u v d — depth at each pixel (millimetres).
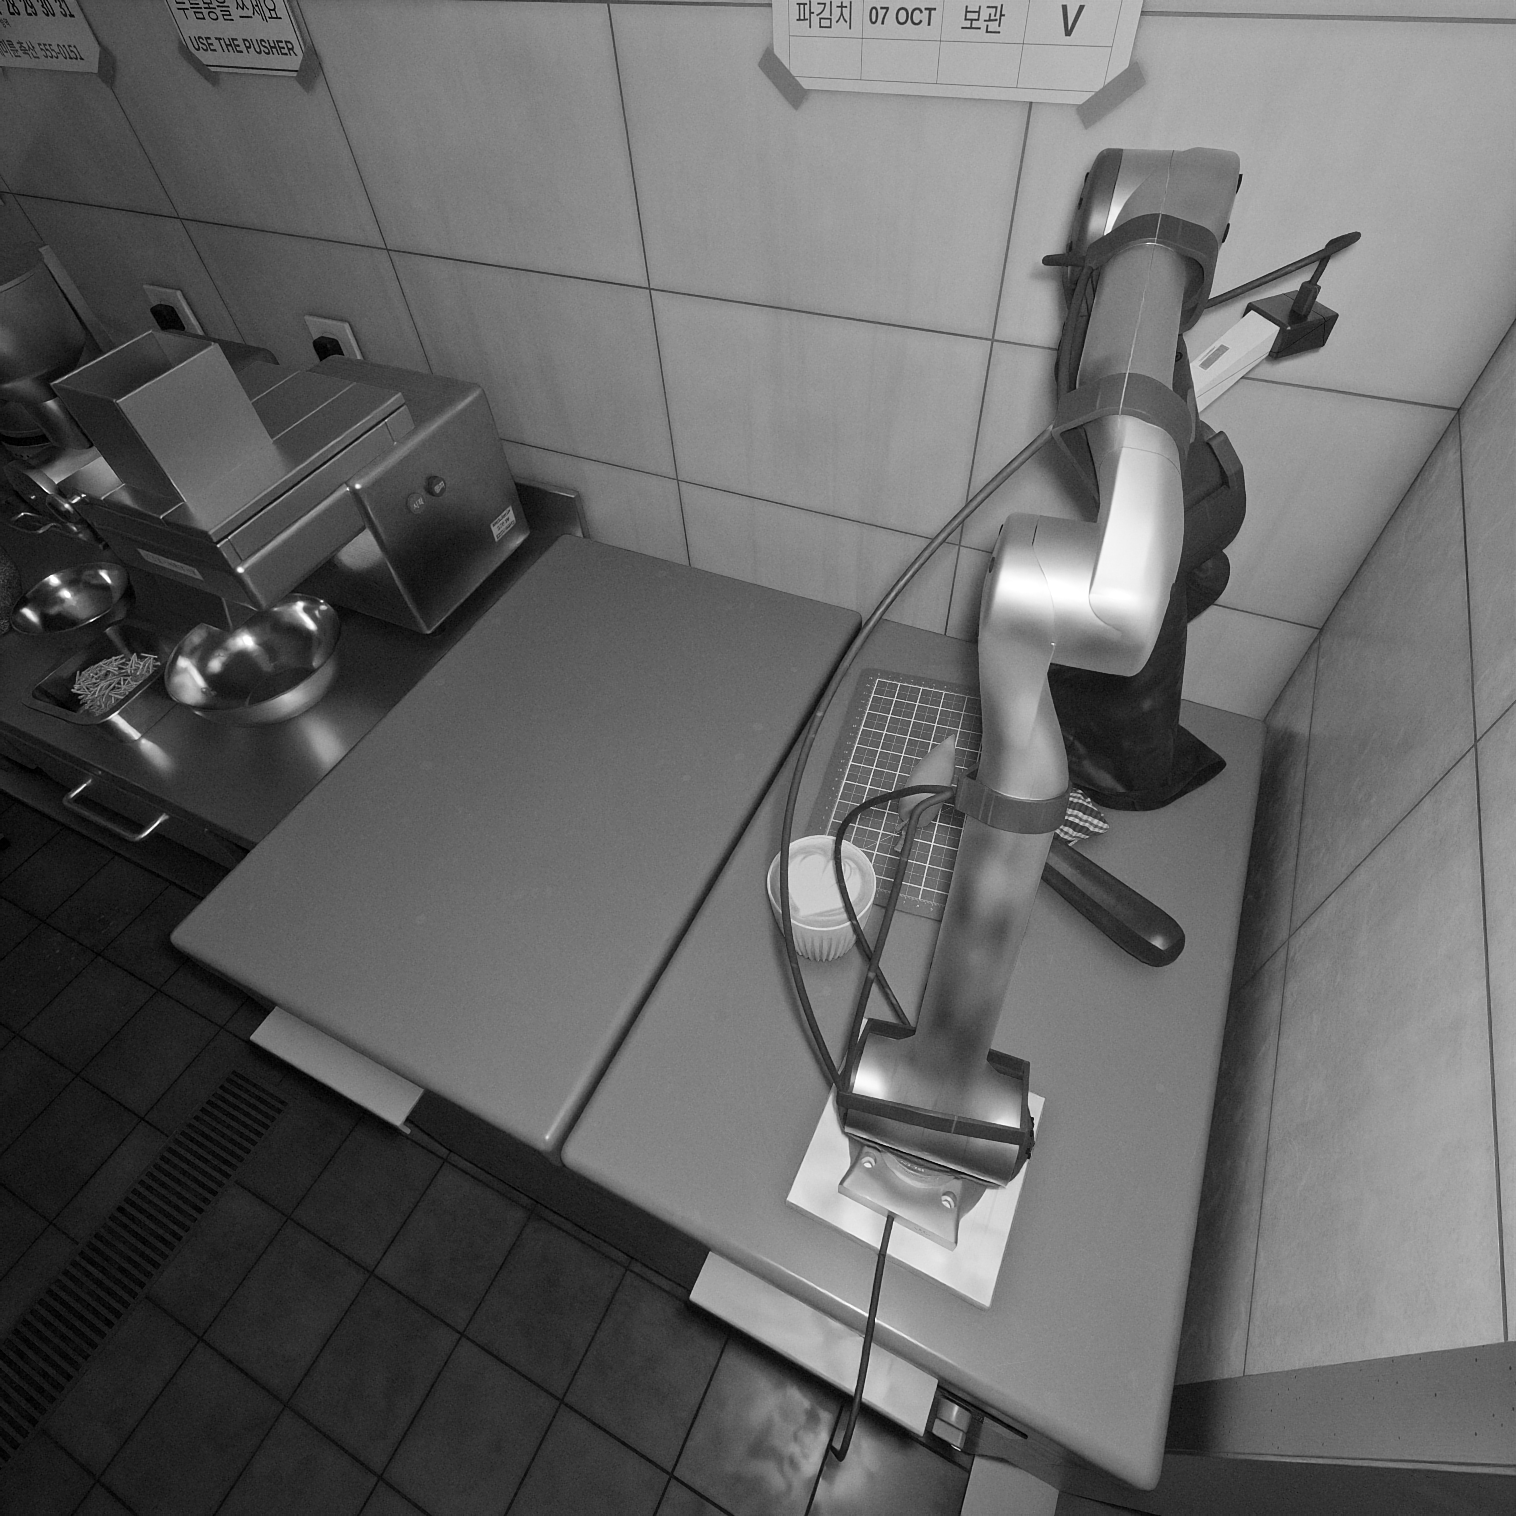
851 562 1125
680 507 1193
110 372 883
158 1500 1275
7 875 2033
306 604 1158
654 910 792
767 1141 656
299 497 938
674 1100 680
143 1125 1633
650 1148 658
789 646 1007
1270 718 986
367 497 1004
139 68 1059
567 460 1225
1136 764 814
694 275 927
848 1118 537
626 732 936
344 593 1186
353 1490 1268
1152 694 770
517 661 1019
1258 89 621
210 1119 1631
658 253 927
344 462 976
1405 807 552
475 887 820
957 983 476
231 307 1311
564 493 1260
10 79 1171
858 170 779
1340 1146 487
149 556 966
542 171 918
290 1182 1551
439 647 1193
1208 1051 679
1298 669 936
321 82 960
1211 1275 608
